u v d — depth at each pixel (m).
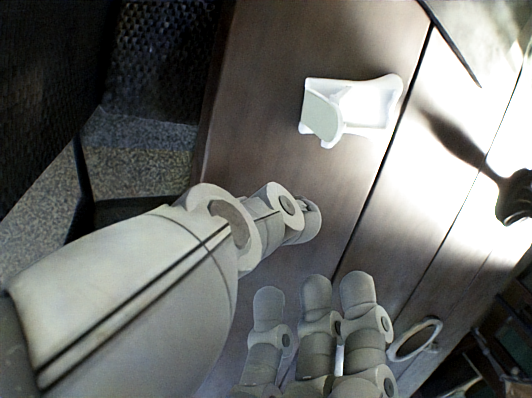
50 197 1.004
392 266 0.488
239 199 0.106
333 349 0.130
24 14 0.187
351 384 0.096
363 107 0.318
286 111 0.297
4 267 1.066
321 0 0.249
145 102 0.530
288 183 0.341
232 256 0.066
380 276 0.491
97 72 0.453
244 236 0.075
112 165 1.029
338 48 0.278
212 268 0.053
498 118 0.398
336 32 0.269
